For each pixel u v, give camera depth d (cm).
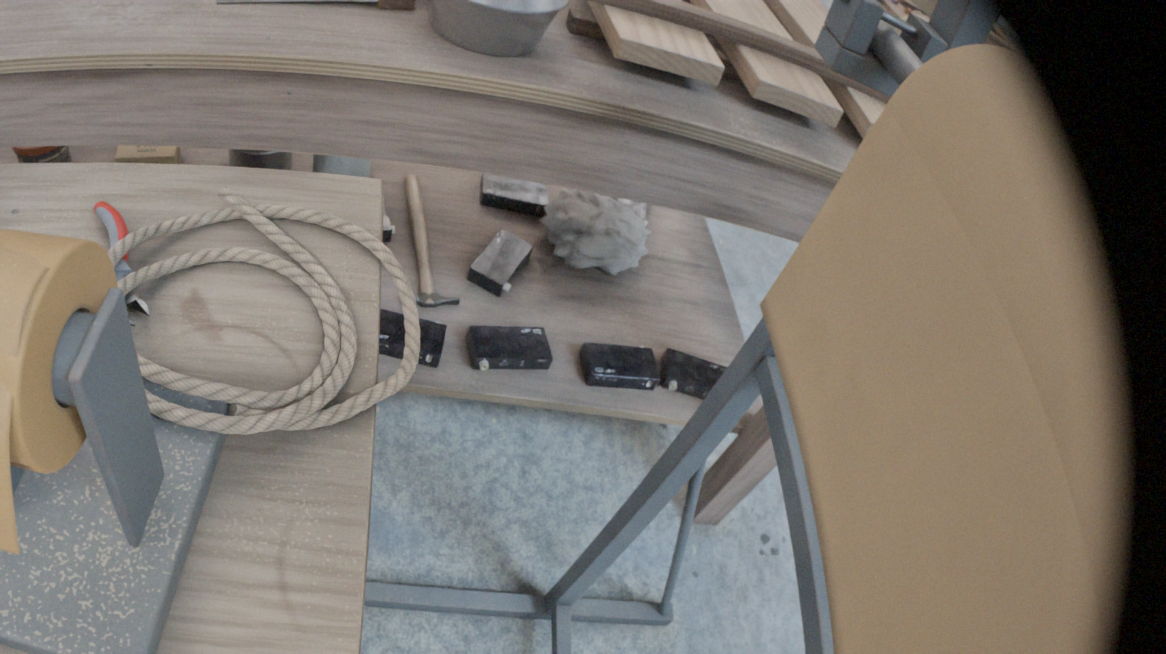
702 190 64.3
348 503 42.3
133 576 38.0
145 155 127.9
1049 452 15.8
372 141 67.2
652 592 117.6
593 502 125.7
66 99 65.7
